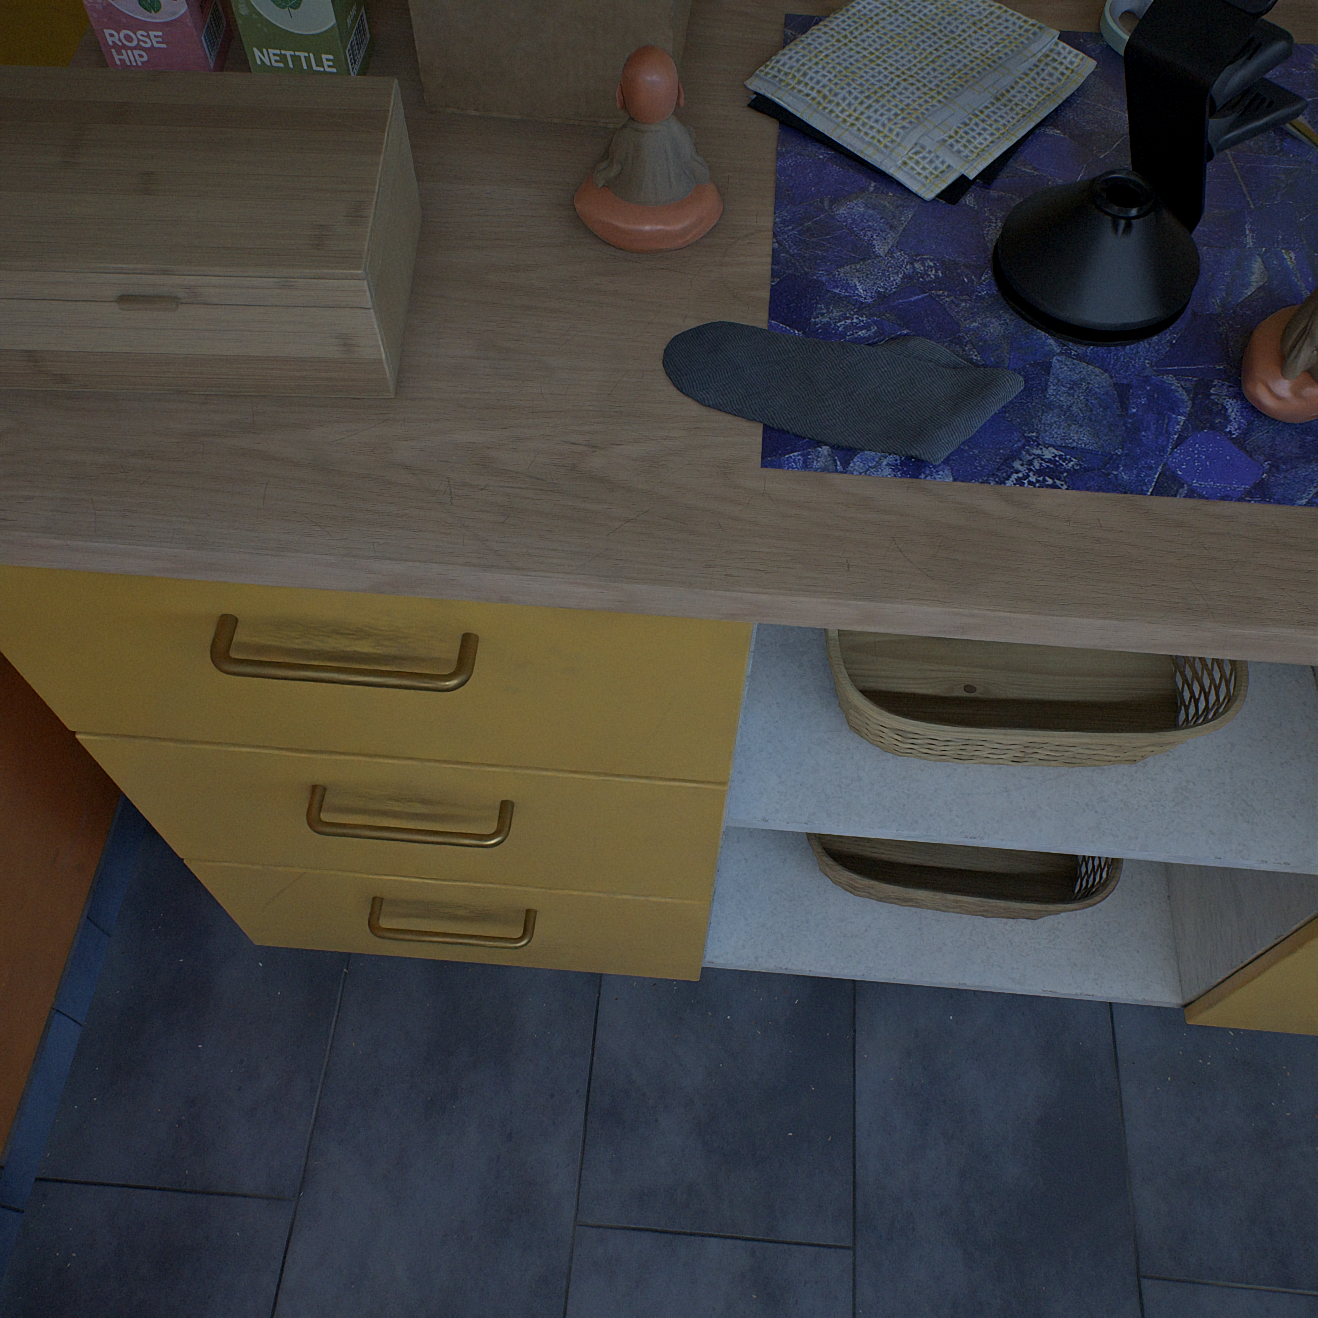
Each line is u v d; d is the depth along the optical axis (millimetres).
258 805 1040
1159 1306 1323
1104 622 677
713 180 843
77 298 678
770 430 735
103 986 1468
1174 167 765
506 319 776
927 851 1447
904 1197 1370
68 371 726
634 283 794
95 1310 1304
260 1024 1449
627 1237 1345
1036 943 1402
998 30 897
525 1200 1361
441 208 824
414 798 1002
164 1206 1353
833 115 860
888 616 688
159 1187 1362
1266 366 725
